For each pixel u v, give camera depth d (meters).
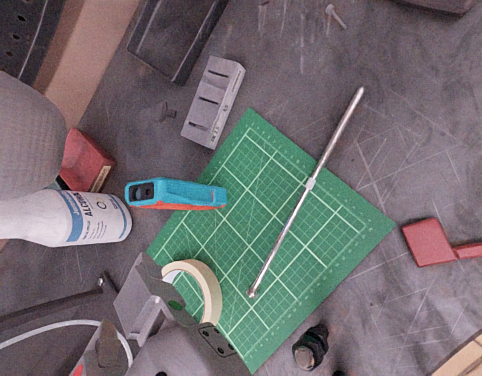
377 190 0.285
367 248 0.281
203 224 0.376
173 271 0.364
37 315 0.376
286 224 0.311
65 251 0.513
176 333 0.131
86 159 0.507
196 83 0.409
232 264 0.350
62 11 0.427
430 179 0.266
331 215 0.300
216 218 0.367
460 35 0.269
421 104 0.275
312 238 0.307
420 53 0.280
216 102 0.365
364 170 0.293
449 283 0.252
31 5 0.410
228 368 0.125
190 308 0.373
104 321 0.213
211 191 0.330
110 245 0.461
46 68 0.466
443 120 0.266
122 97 0.482
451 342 0.250
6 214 0.321
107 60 0.516
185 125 0.382
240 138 0.362
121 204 0.444
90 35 0.477
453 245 0.253
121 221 0.421
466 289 0.248
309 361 0.234
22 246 0.572
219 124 0.368
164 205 0.277
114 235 0.416
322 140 0.316
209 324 0.149
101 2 0.464
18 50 0.423
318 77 0.325
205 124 0.366
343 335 0.287
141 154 0.448
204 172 0.384
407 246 0.269
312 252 0.306
